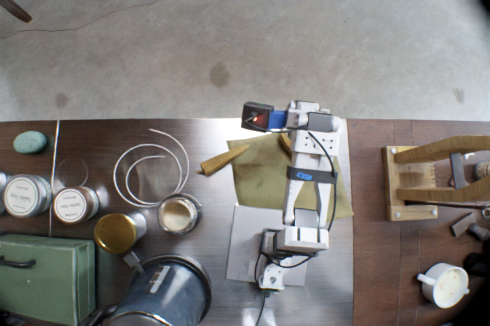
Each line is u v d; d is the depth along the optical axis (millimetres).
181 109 1532
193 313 401
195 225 471
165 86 1556
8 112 1541
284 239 303
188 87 1554
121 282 536
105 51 1600
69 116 1531
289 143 554
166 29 1620
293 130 309
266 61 1578
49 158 582
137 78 1567
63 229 556
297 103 390
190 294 434
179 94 1547
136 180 573
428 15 1636
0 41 1632
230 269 524
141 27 1625
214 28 1618
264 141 584
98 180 573
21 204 523
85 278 491
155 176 574
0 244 461
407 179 546
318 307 525
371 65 1571
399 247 543
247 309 526
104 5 1659
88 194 532
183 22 1627
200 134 589
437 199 417
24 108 1544
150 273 463
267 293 447
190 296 429
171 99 1543
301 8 1640
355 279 533
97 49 1603
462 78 1557
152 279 433
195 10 1642
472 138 344
